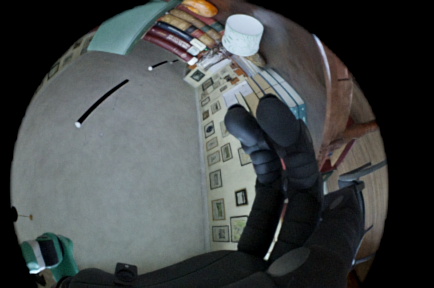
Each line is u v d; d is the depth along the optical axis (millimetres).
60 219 1052
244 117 55
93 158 1822
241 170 3156
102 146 2001
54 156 1043
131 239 2103
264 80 196
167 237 2726
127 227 2118
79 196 1493
